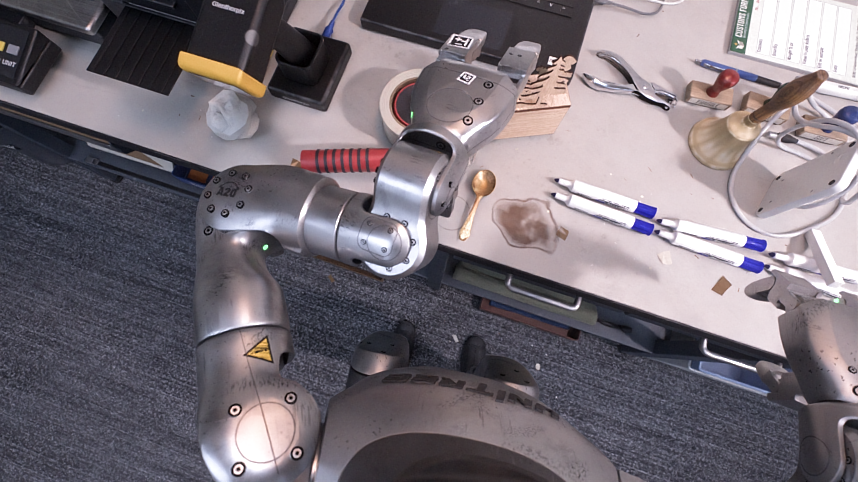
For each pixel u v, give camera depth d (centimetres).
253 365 27.2
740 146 54.1
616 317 115.5
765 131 58.8
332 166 53.7
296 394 26.8
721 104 58.0
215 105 54.2
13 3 57.2
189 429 129.8
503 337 135.8
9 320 138.3
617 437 128.3
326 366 134.0
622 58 60.3
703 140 56.8
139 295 140.0
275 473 24.2
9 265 142.8
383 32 62.4
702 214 55.9
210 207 32.3
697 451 127.2
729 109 59.7
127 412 131.1
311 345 135.6
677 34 62.8
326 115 60.0
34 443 129.2
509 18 61.1
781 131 58.8
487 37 60.3
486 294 117.3
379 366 66.1
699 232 53.7
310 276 141.1
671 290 53.5
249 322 28.5
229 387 26.0
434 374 33.4
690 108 59.8
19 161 152.2
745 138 52.7
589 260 54.5
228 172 33.8
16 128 111.9
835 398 29.6
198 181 125.9
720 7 63.9
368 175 57.7
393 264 29.8
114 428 130.0
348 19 63.9
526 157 58.1
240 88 41.3
